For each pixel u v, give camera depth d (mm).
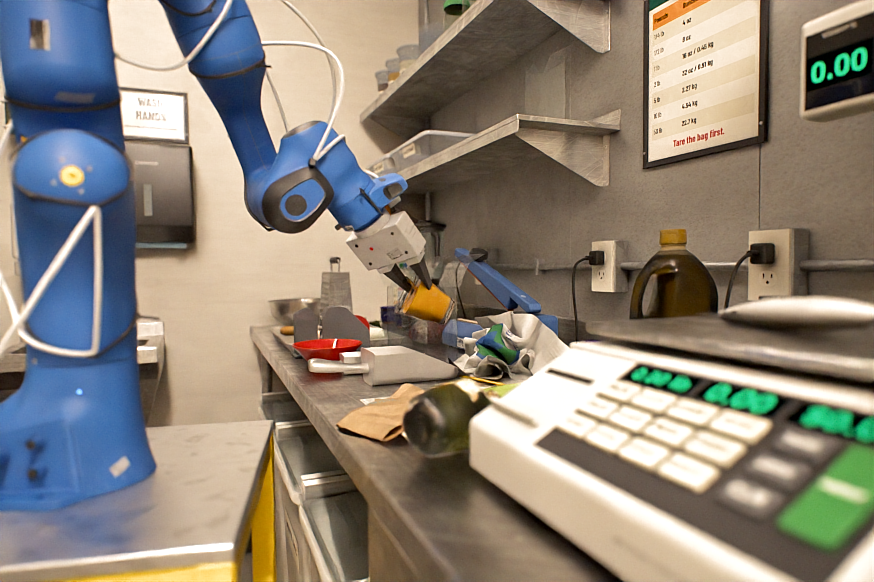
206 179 2132
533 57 1607
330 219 2317
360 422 772
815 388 405
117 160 574
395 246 957
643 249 1227
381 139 2387
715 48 1038
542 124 1222
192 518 552
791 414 389
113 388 633
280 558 1578
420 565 481
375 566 628
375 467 636
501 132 1242
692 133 1092
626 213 1273
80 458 598
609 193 1324
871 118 805
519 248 1705
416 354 1072
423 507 529
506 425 559
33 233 568
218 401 2177
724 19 1019
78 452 597
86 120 653
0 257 1896
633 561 377
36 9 582
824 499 314
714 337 513
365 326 1470
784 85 923
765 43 942
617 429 467
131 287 656
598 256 1265
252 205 909
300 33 2244
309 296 2295
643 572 368
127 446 642
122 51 2011
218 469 686
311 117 2272
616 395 508
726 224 1032
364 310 2386
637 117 1233
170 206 1971
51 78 594
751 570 300
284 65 2225
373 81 2365
